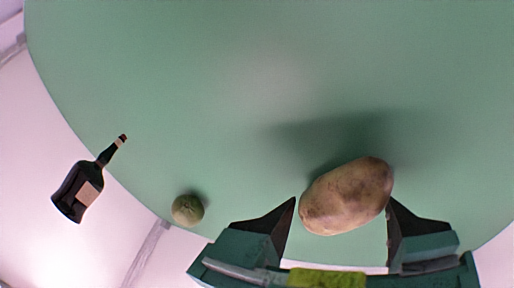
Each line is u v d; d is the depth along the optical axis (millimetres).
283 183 187
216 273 97
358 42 73
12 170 180
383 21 58
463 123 65
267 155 163
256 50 97
